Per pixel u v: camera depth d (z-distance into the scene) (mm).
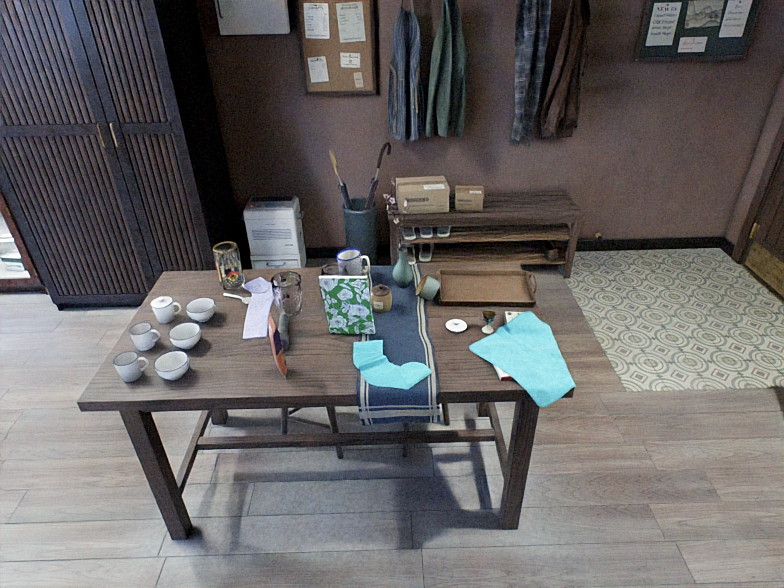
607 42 3000
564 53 2883
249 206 3220
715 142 3325
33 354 2861
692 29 2964
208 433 2369
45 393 2604
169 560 1878
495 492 2087
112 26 2369
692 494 2065
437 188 3143
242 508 2047
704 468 2166
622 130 3271
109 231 2914
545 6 2814
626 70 3083
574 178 3432
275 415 2453
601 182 3451
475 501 2055
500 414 2434
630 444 2276
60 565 1869
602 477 2137
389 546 1906
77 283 3085
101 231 2913
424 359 1620
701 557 1853
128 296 3135
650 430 2339
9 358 2836
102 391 1528
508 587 1777
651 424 2368
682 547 1884
